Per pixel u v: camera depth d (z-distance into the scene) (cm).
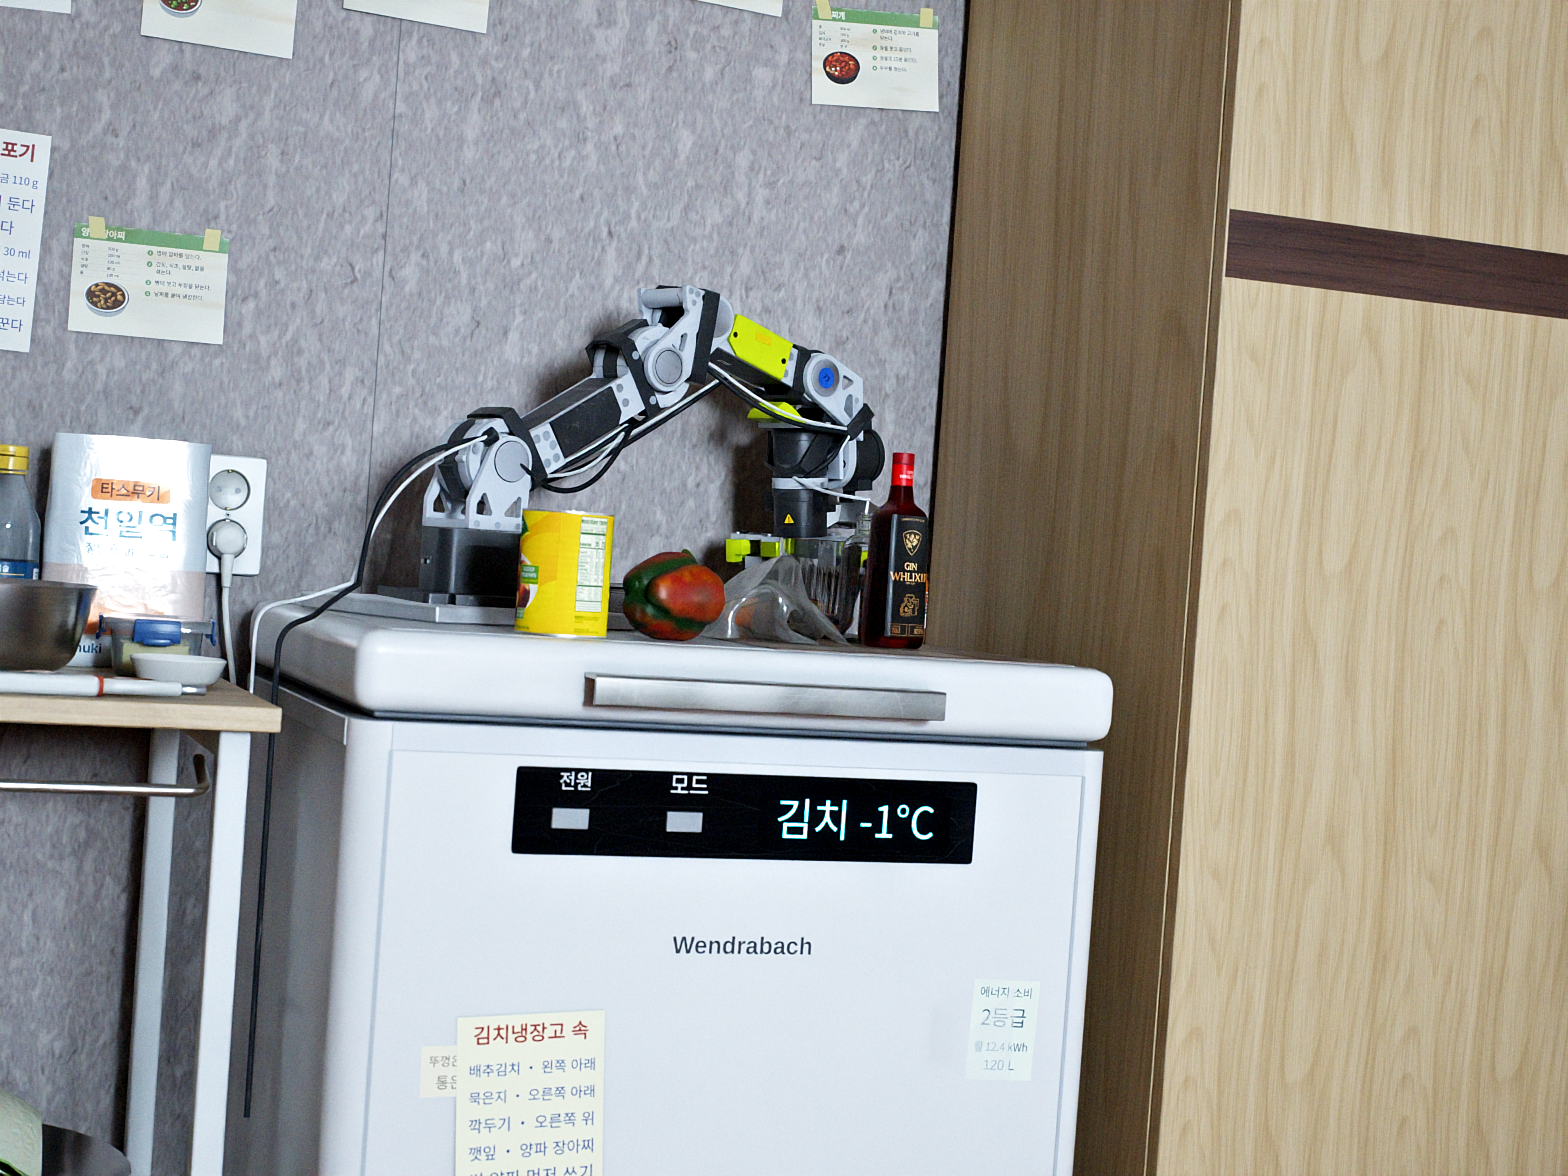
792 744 199.8
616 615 220.0
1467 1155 227.3
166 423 240.6
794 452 244.4
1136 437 227.0
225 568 239.7
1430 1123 225.7
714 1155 198.8
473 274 250.9
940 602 265.1
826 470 246.8
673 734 196.2
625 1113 195.9
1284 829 218.9
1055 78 247.0
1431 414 222.8
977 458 258.7
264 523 244.3
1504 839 227.4
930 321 269.2
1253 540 216.7
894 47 266.4
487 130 250.9
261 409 243.8
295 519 245.4
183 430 241.2
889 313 267.5
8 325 234.7
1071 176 242.4
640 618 202.1
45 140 235.4
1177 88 223.8
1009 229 254.9
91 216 237.2
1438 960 225.3
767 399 246.1
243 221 242.5
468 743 190.2
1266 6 215.2
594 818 193.7
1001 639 250.7
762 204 261.8
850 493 252.7
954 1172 206.5
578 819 192.9
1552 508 228.0
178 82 239.7
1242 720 216.9
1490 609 225.9
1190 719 215.2
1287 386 217.3
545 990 193.2
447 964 190.3
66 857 238.7
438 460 221.5
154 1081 235.6
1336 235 218.5
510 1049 192.2
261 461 242.9
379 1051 188.6
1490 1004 227.6
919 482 269.5
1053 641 240.0
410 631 189.9
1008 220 255.2
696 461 260.2
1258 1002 218.6
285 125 243.6
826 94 263.7
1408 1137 224.9
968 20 269.5
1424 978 224.8
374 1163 188.8
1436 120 221.9
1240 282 215.2
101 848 239.8
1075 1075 210.8
